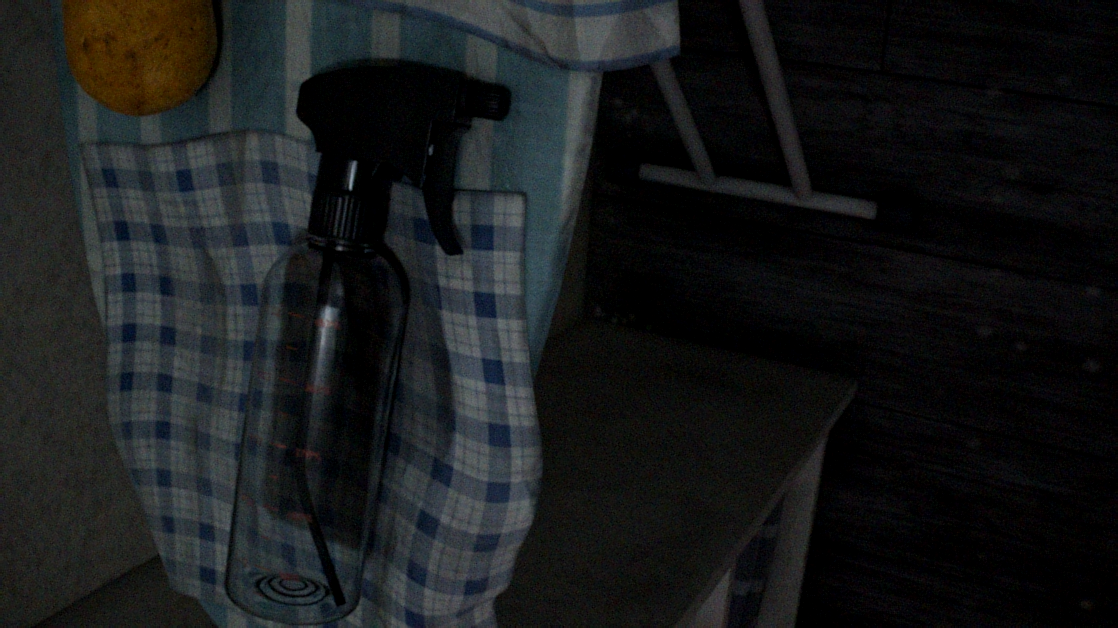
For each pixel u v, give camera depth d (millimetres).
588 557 918
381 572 586
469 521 550
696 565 915
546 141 482
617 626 826
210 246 587
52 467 761
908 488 1344
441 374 538
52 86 699
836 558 1411
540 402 1215
